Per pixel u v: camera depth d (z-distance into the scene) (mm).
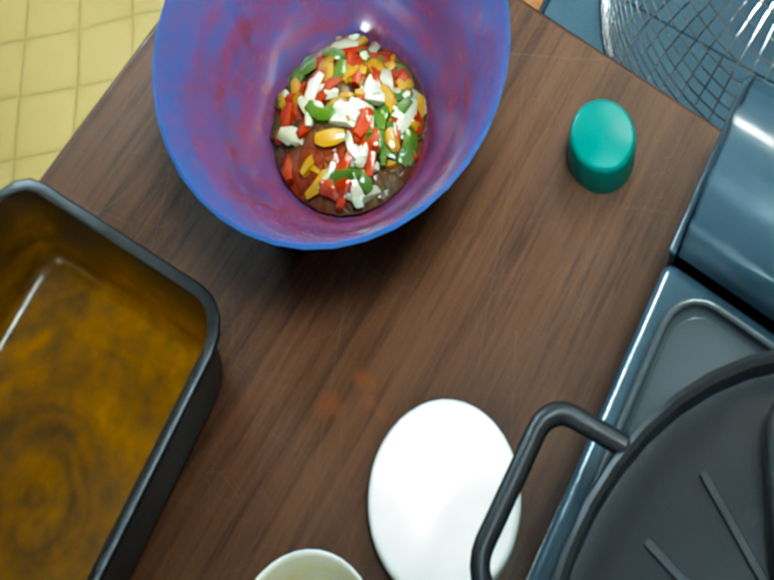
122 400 557
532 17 649
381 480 520
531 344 557
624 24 953
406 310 570
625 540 406
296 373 559
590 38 948
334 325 569
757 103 511
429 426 531
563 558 398
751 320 489
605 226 585
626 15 890
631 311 562
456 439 527
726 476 414
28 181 558
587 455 466
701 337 484
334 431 544
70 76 1044
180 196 610
